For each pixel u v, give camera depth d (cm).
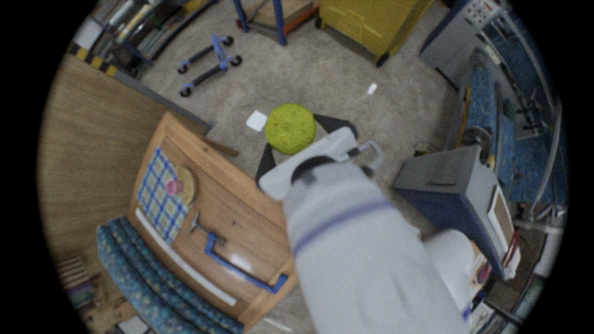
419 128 126.2
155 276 36.0
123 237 35.3
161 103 64.1
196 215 44.4
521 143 52.3
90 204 33.8
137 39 95.8
